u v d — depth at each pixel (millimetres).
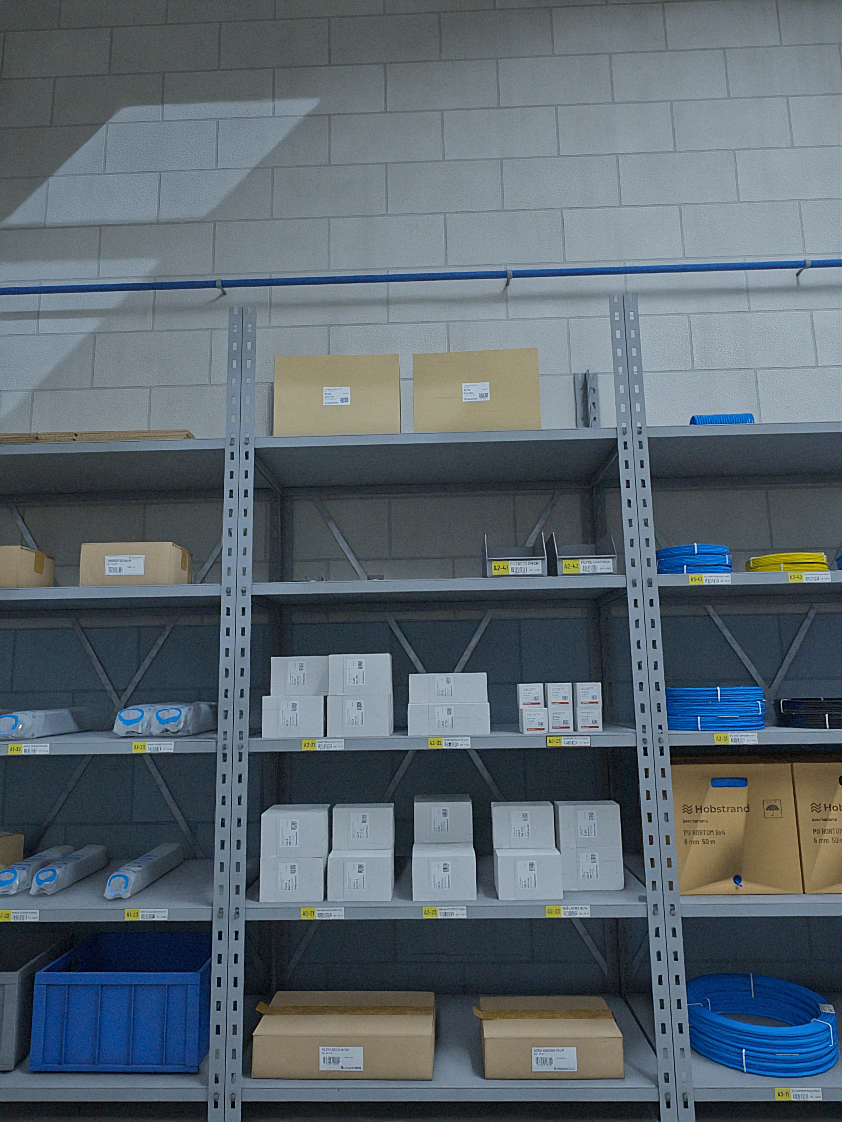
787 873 1734
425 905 1692
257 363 2456
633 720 2230
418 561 2330
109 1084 1662
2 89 2659
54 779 2259
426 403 1921
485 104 2584
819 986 2095
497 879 1754
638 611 1780
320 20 2661
